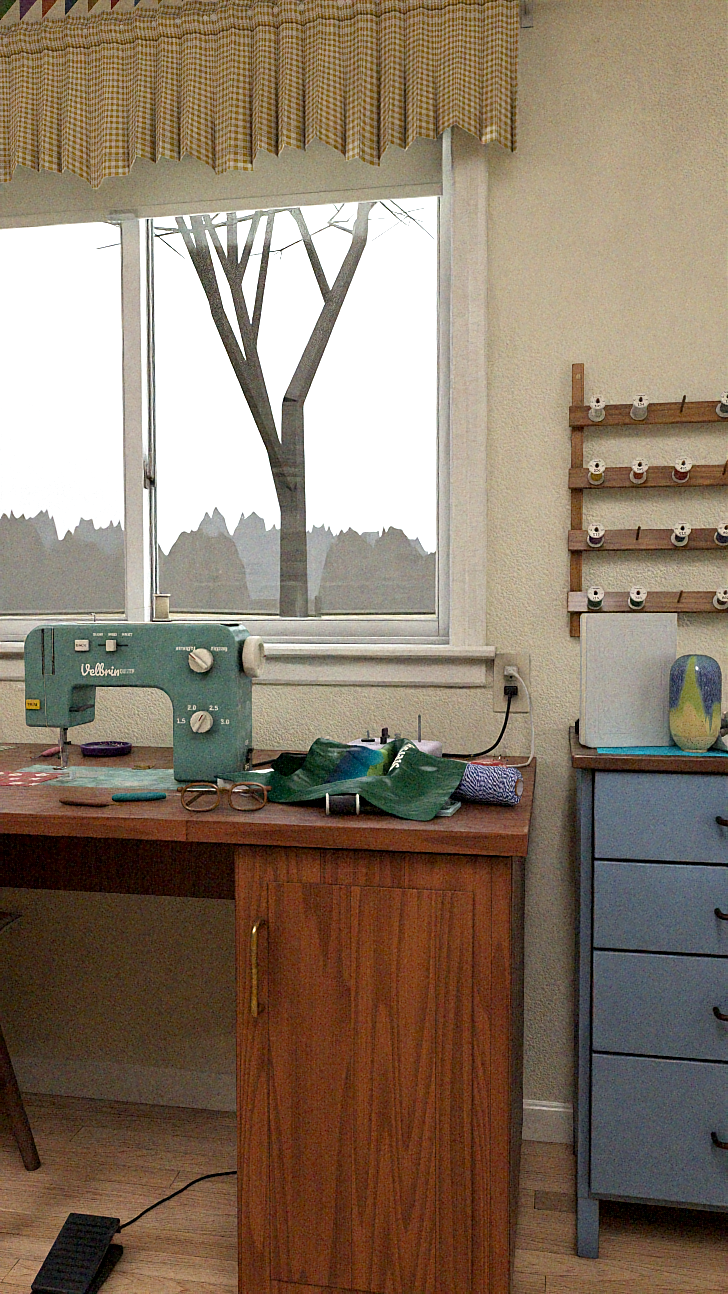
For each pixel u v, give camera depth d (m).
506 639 1.961
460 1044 1.342
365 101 1.865
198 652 1.632
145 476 2.168
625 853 1.569
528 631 1.953
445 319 2.062
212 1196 1.804
